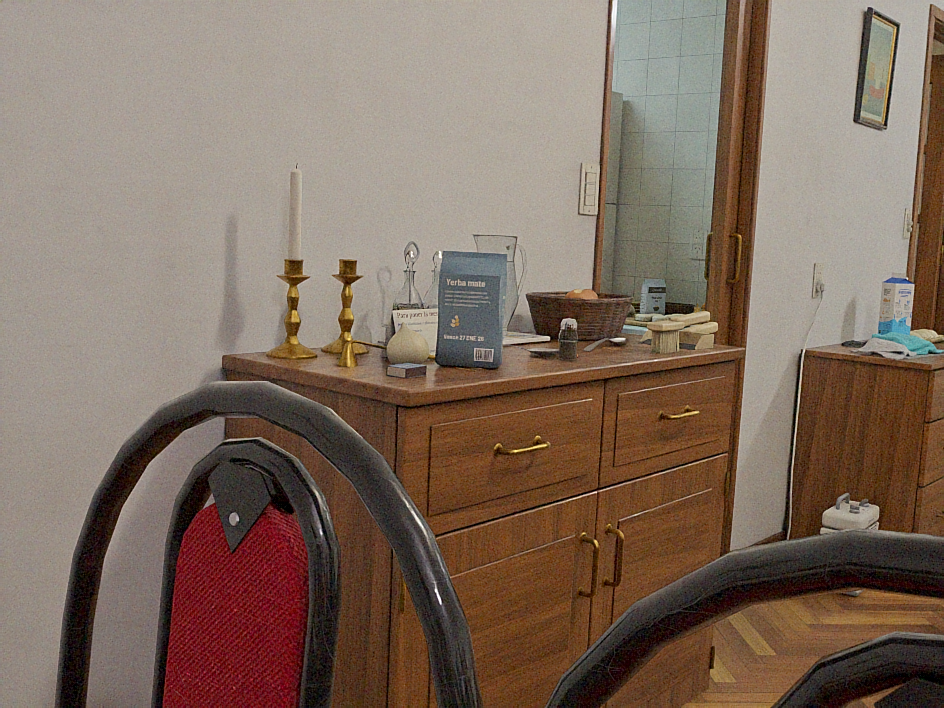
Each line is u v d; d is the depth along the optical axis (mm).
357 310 1949
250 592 655
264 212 1759
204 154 1655
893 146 4009
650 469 1979
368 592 1520
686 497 2098
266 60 1724
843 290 3778
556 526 1760
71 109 1476
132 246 1577
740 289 3166
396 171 1984
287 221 1799
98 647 1610
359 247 1934
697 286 4165
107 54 1507
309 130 1812
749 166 3120
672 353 2024
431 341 1798
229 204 1703
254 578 653
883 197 3986
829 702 412
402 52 1959
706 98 4084
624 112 4334
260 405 659
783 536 3581
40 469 1504
